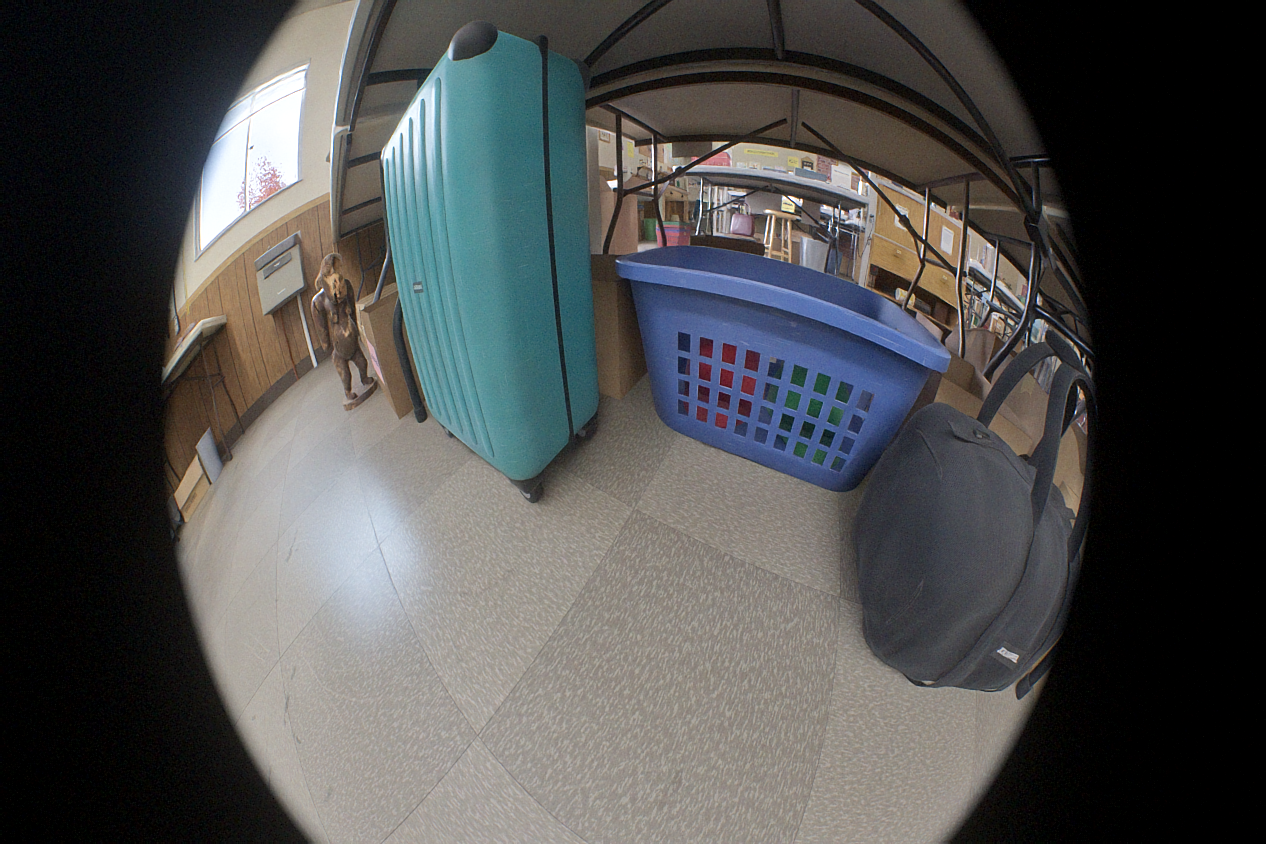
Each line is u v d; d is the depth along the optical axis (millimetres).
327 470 384
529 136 199
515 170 201
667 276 325
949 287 1126
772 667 200
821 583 255
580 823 106
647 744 163
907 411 240
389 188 238
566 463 437
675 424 479
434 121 147
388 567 264
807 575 268
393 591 241
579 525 349
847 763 98
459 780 111
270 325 655
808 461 359
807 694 169
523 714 177
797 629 223
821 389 401
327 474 375
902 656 108
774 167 4922
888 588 136
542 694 194
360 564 252
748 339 326
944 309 1279
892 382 228
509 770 133
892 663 120
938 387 226
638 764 150
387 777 75
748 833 84
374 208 1011
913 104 169
